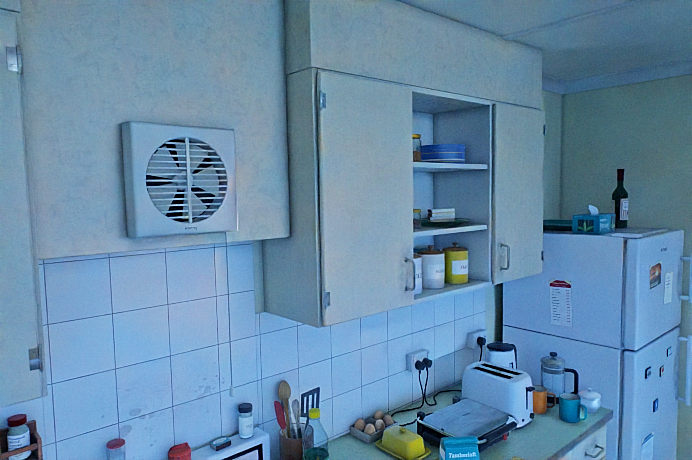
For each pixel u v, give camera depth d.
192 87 1.297
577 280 2.260
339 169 1.453
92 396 1.328
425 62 1.712
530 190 2.176
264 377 1.682
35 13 1.063
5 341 0.936
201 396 1.534
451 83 1.812
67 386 1.287
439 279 1.914
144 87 1.218
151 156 1.183
